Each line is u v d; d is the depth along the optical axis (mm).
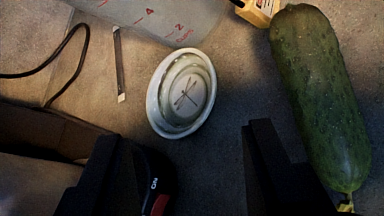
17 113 498
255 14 404
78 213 80
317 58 317
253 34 442
